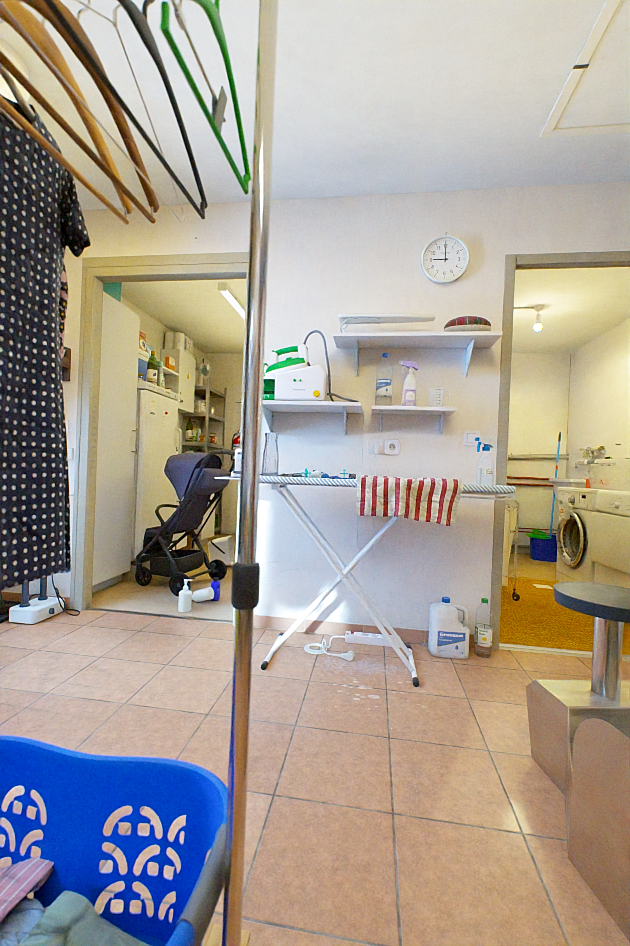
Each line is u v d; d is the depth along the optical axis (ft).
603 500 9.913
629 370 12.875
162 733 4.744
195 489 9.828
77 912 2.098
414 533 7.600
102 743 4.535
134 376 10.587
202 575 11.625
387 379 7.262
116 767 2.429
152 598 9.472
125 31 4.963
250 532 1.743
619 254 7.084
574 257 7.184
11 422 2.113
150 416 11.040
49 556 2.329
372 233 7.706
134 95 5.823
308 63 5.264
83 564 8.509
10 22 1.747
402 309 7.629
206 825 2.263
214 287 11.984
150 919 2.301
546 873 3.246
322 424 7.839
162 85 5.652
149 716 5.053
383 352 7.678
